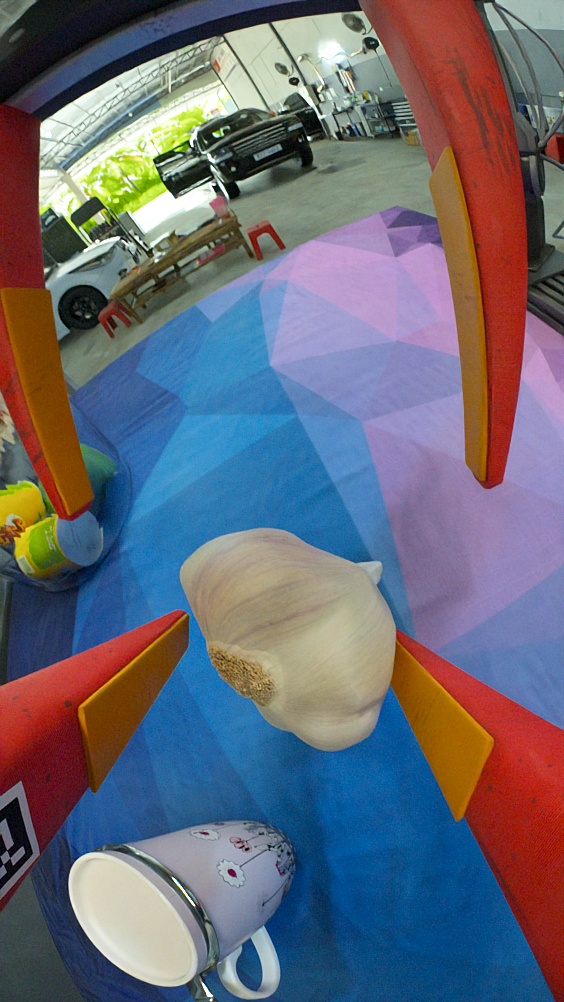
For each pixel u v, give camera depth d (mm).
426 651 80
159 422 518
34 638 413
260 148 4266
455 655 218
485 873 123
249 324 556
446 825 157
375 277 484
